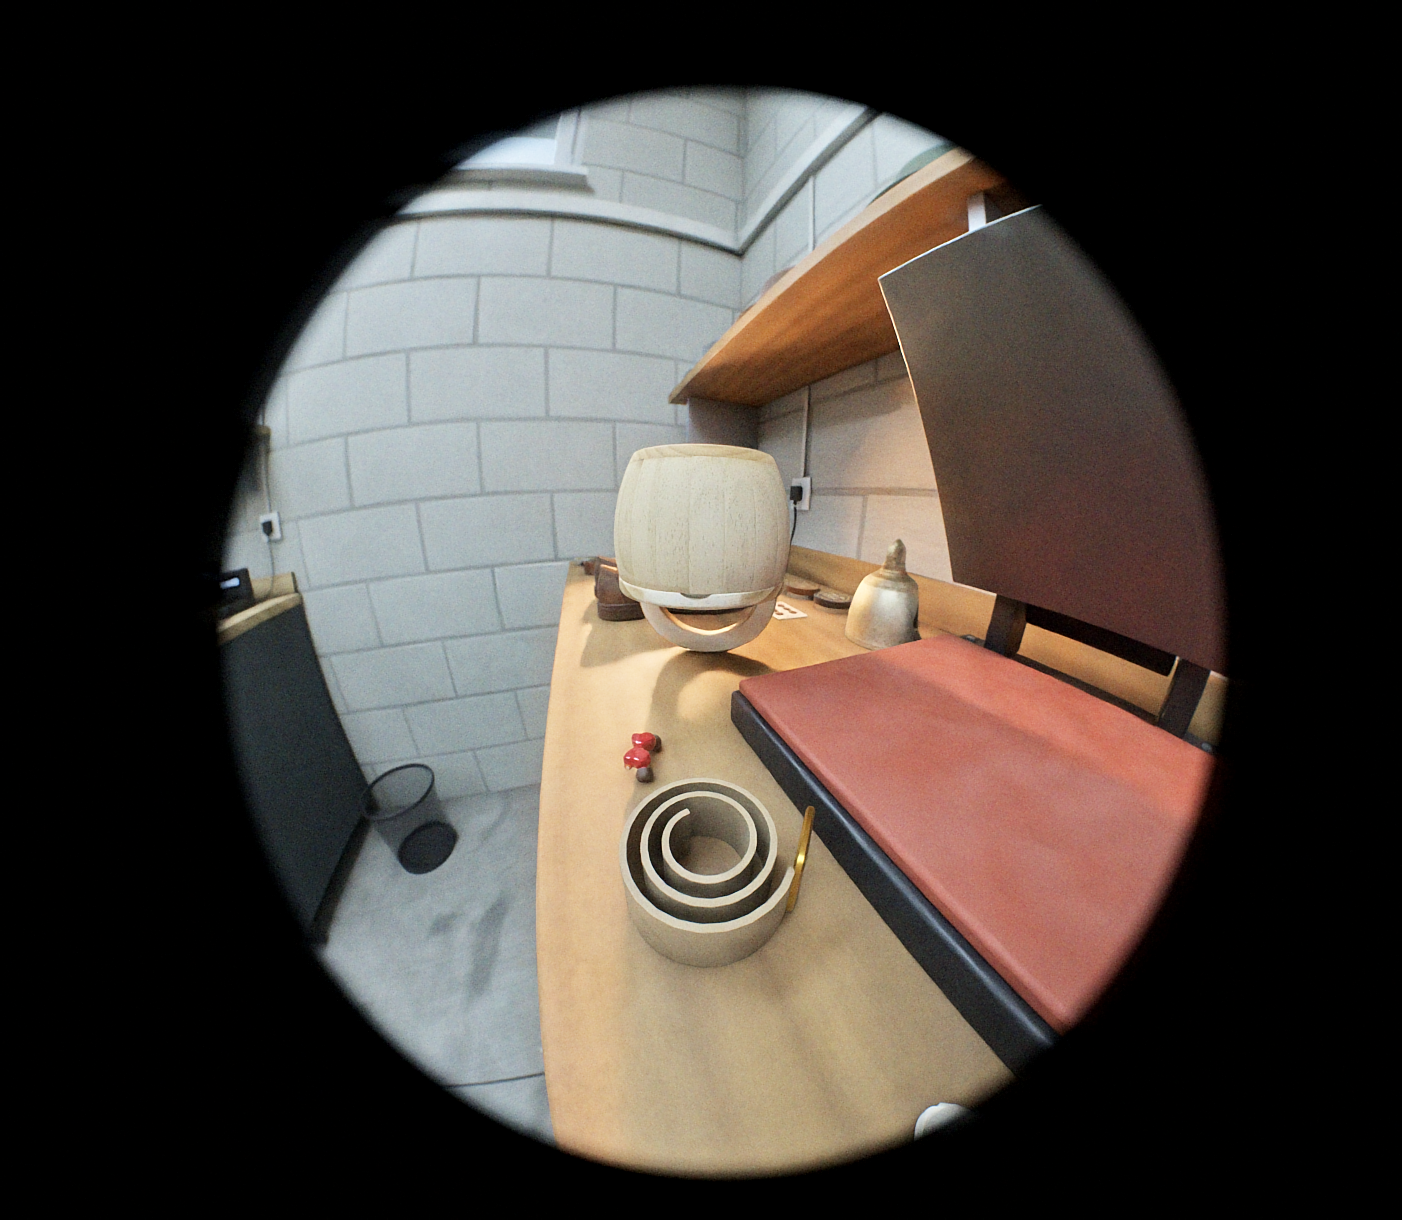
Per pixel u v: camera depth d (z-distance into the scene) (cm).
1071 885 10.2
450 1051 44.7
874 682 28.3
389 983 52.9
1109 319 10.7
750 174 83.1
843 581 77.5
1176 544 13.9
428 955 63.8
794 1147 6.1
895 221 24.6
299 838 58.0
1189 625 14.9
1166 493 13.1
